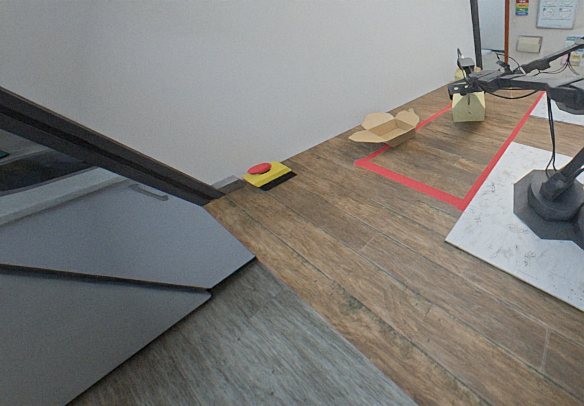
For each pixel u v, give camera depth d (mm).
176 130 429
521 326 296
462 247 384
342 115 737
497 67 4308
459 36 1250
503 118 871
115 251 592
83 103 340
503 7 5026
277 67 544
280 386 639
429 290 333
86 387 609
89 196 537
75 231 532
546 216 415
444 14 1073
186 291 753
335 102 703
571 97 232
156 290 683
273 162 548
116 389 630
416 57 981
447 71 1241
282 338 732
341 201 485
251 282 880
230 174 521
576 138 739
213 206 469
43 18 299
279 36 530
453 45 1221
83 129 329
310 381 648
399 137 676
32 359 527
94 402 609
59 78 319
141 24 365
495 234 407
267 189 509
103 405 605
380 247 392
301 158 623
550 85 263
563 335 288
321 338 733
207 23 426
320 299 321
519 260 365
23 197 489
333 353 701
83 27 324
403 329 292
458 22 1202
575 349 276
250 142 537
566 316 306
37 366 535
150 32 374
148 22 370
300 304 817
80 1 317
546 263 361
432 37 1041
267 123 557
